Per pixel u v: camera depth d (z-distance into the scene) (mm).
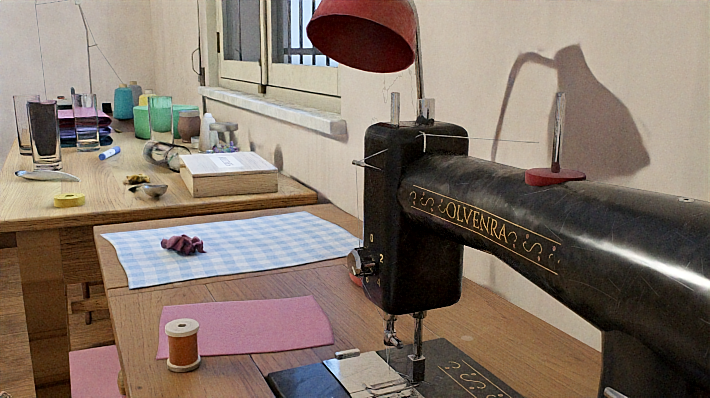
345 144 1235
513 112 769
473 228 377
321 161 1358
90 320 2472
